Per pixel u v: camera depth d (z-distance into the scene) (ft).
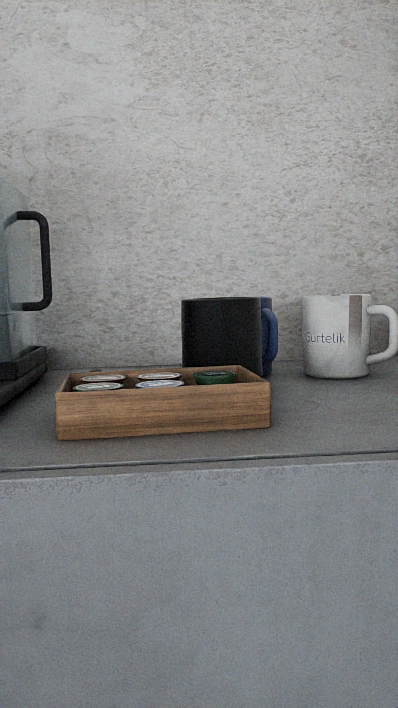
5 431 1.537
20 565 1.172
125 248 2.744
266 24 2.692
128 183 2.716
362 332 2.209
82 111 2.669
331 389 2.013
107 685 1.211
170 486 1.179
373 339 2.875
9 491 1.156
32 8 2.611
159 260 2.761
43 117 2.659
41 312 2.744
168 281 2.774
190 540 1.193
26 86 2.641
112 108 2.678
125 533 1.182
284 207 2.780
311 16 2.703
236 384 1.469
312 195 2.784
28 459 1.272
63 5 2.619
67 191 2.699
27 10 2.610
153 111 2.693
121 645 1.205
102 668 1.206
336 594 1.229
